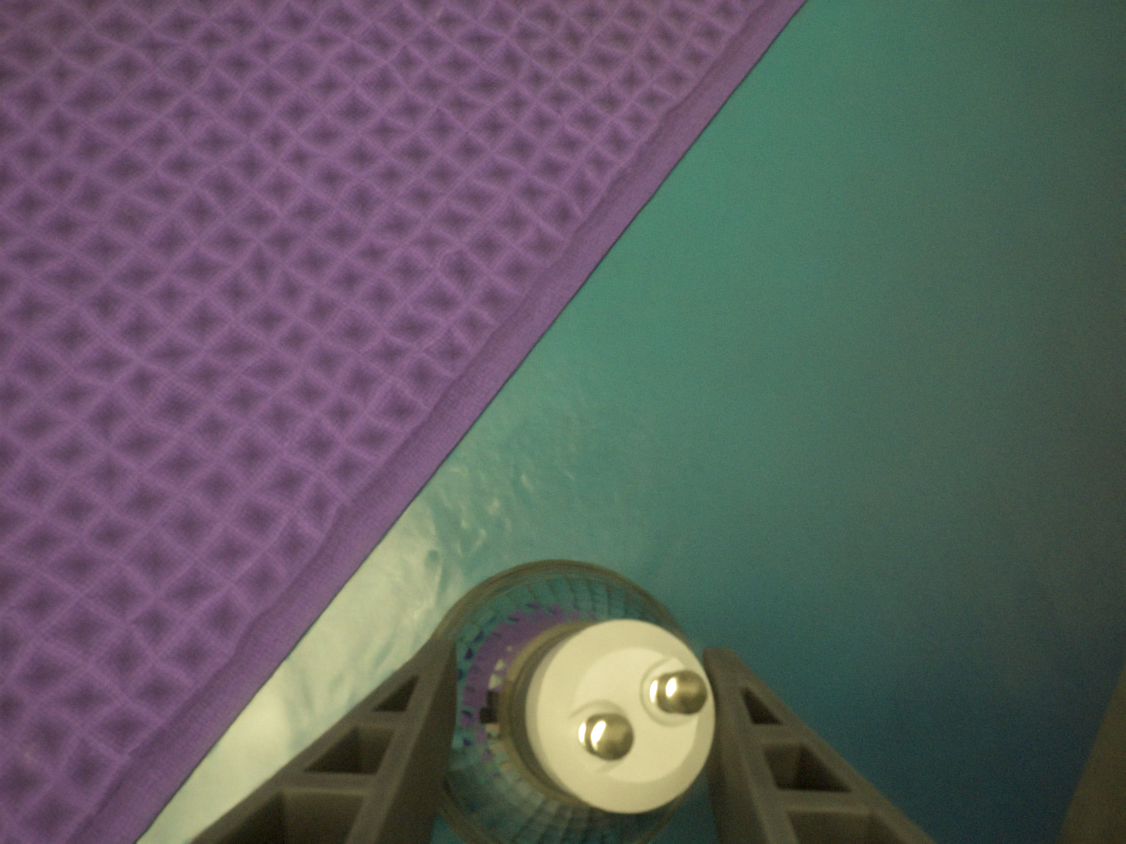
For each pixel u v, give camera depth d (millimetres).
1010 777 164
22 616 138
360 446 156
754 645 162
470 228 172
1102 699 172
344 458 155
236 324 158
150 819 134
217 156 166
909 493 177
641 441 169
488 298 168
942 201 198
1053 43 218
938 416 183
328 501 152
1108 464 188
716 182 188
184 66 169
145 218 160
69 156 160
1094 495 185
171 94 167
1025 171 205
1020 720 168
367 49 178
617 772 105
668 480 168
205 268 159
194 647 142
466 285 168
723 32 197
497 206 174
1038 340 193
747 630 162
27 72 163
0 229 154
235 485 150
